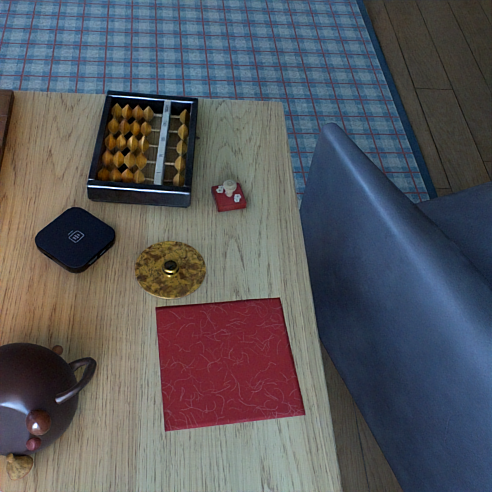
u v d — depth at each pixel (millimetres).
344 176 994
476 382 806
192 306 750
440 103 2283
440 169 2063
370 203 944
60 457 624
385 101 2243
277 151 935
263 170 906
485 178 2062
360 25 2530
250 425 668
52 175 853
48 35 2249
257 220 846
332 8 2585
